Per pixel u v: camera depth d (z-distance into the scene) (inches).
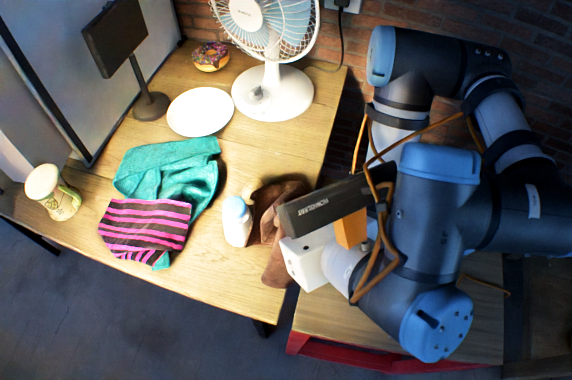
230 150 28.83
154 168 26.46
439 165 8.18
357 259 11.55
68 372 43.99
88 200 26.25
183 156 27.37
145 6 28.97
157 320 49.24
